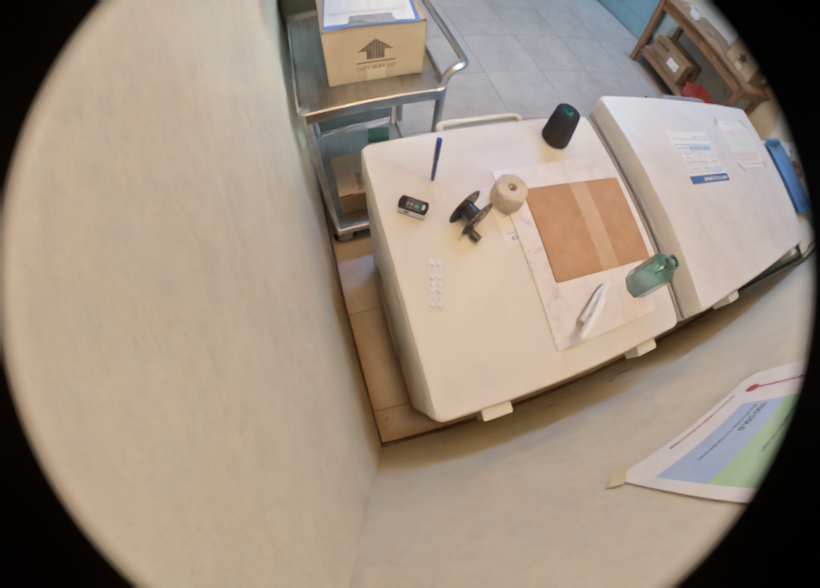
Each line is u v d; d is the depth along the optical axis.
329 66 0.816
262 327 0.294
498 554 0.255
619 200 0.795
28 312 0.055
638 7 2.108
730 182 0.841
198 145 0.217
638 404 0.586
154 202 0.147
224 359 0.197
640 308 0.719
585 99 2.002
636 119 0.874
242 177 0.328
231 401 0.188
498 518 0.343
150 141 0.145
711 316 1.266
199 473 0.124
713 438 0.259
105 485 0.065
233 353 0.214
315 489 0.289
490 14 2.248
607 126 0.910
